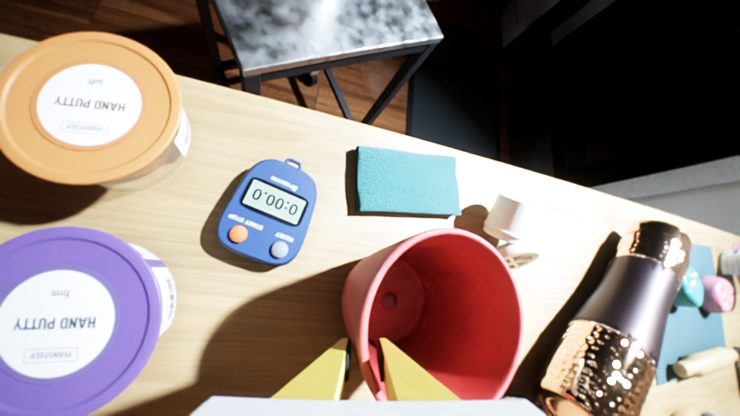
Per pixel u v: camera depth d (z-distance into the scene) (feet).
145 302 0.447
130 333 0.432
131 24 3.069
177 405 0.561
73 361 0.398
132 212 0.602
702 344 1.288
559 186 1.110
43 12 2.770
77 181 0.442
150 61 0.518
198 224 0.643
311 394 0.266
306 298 0.694
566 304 0.998
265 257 0.632
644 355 0.731
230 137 0.706
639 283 0.885
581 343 0.798
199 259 0.630
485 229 0.867
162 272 0.539
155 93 0.513
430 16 1.617
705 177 2.318
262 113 0.747
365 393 0.697
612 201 1.225
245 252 0.619
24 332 0.384
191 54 3.243
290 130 0.765
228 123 0.711
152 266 0.502
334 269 0.732
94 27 2.926
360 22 1.428
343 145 0.811
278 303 0.670
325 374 0.321
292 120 0.772
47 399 0.379
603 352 0.749
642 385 0.695
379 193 0.774
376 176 0.778
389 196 0.783
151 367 0.559
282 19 1.275
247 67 1.173
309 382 0.296
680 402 1.149
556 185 1.104
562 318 0.979
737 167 2.120
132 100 0.496
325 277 0.720
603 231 1.158
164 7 3.236
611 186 3.091
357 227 0.777
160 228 0.615
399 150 0.825
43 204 0.547
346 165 0.802
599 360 0.737
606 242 1.152
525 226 0.785
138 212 0.606
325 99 3.738
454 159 0.892
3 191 0.526
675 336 1.208
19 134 0.427
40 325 0.392
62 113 0.453
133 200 0.607
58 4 2.836
